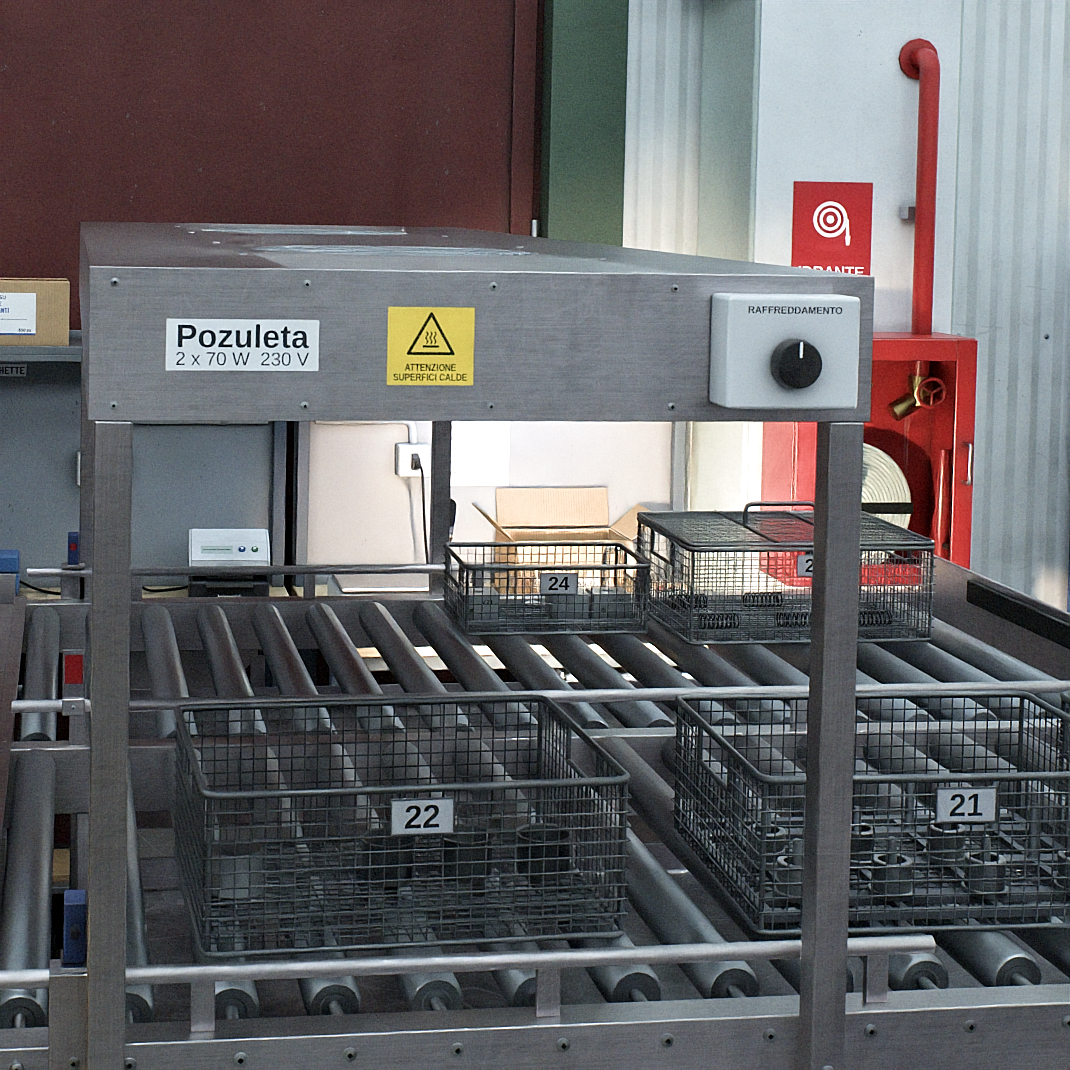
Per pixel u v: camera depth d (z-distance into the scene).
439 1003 1.683
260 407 1.527
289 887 1.915
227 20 4.943
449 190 5.046
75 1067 1.556
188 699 2.415
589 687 2.806
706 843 2.002
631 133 5.015
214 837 2.057
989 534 5.217
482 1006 2.043
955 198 4.731
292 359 1.528
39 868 1.950
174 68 4.936
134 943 1.760
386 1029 1.603
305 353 1.529
